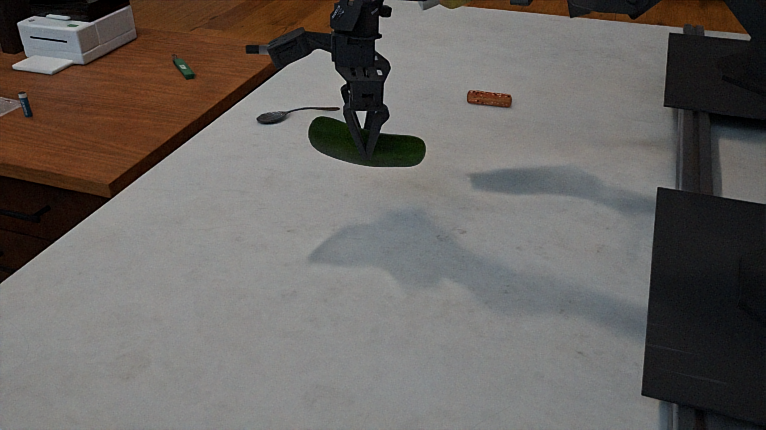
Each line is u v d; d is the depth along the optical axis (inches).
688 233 32.65
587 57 57.24
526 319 30.44
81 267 33.87
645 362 25.68
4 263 55.07
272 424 25.72
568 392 26.90
